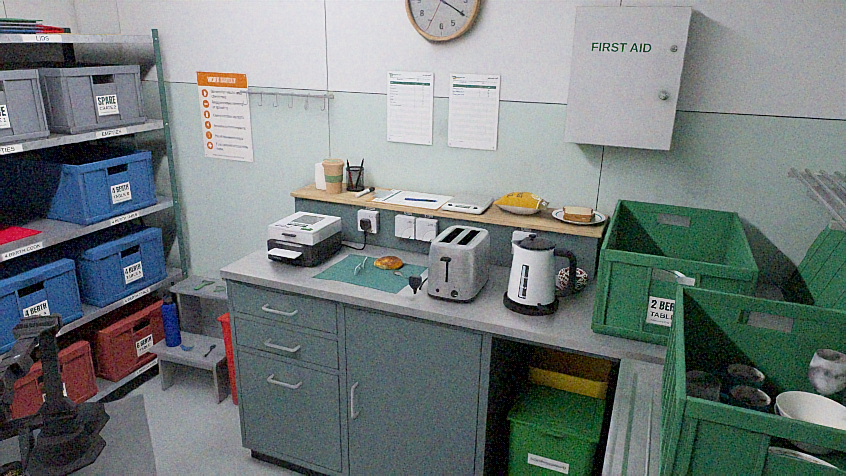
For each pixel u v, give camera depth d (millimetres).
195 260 3209
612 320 1716
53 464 1708
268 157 2814
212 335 3182
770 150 1995
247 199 2941
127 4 2869
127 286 2810
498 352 2001
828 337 1330
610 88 1992
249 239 3014
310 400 2215
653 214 2141
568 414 2026
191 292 2931
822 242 1917
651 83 1938
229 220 3028
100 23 2971
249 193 2925
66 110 2398
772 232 2067
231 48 2712
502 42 2232
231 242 3068
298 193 2497
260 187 2887
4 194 2727
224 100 2806
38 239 2392
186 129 2959
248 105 2761
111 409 1986
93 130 2524
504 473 2281
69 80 2393
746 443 968
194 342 2949
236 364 2313
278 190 2850
